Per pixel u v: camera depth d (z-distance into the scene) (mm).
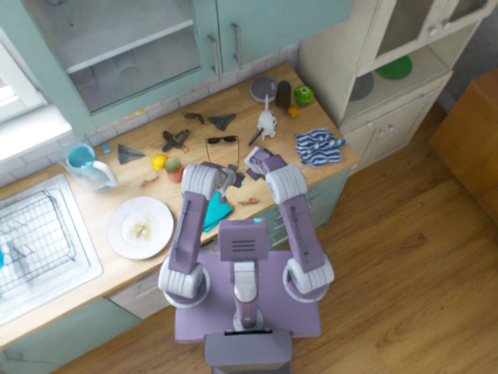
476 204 2755
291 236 1182
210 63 1301
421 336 2410
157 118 1963
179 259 1188
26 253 1690
